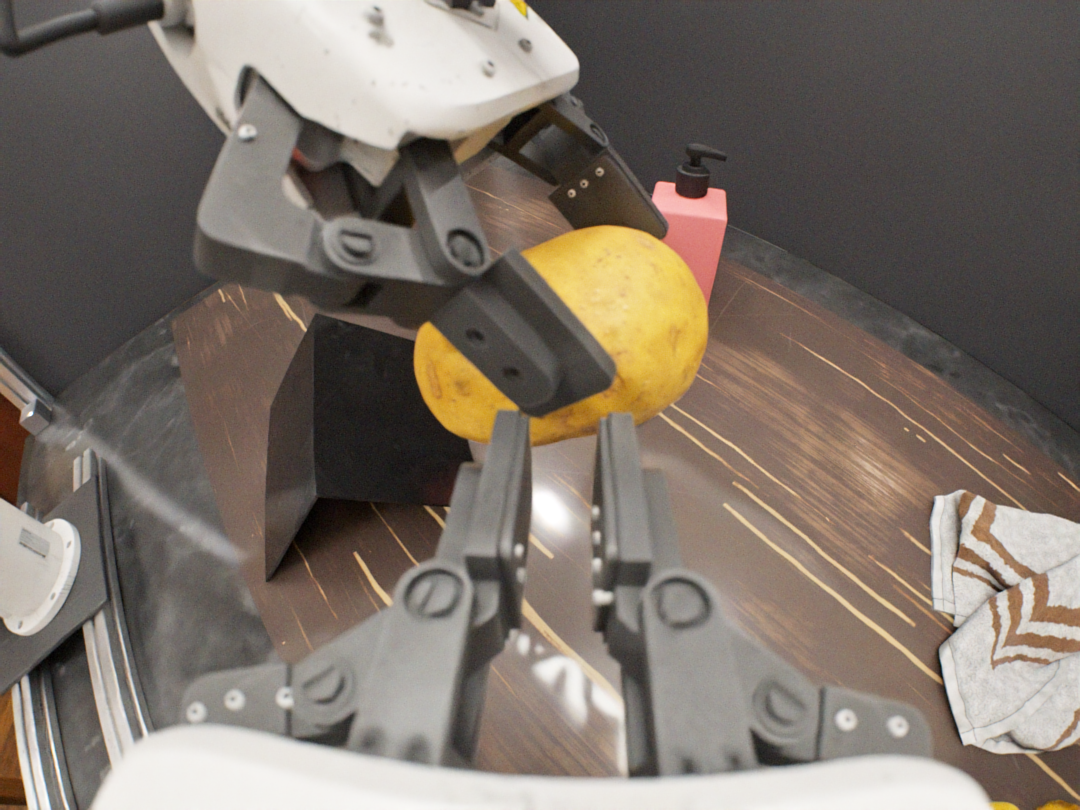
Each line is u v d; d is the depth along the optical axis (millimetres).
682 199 396
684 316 124
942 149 330
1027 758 181
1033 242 303
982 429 361
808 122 428
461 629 57
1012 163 280
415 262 79
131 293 535
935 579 276
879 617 270
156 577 321
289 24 55
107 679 234
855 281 510
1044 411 367
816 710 50
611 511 73
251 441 413
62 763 203
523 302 93
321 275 69
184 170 498
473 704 68
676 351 127
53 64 282
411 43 65
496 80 80
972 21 228
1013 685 204
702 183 379
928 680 235
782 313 481
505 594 75
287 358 489
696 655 54
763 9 370
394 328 504
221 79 65
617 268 119
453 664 53
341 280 71
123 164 427
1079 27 158
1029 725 181
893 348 440
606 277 119
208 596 311
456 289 86
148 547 340
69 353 497
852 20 312
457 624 58
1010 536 259
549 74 98
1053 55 191
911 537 304
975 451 346
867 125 378
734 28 410
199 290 622
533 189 721
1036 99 227
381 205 88
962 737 201
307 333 383
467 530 78
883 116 358
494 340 94
